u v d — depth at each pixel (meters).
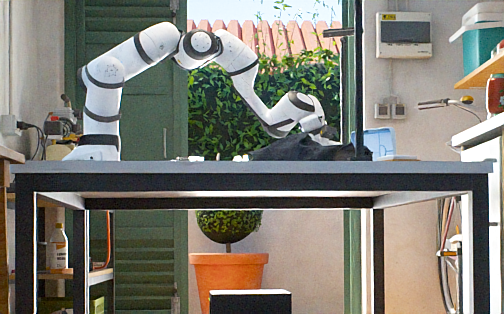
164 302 5.759
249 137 8.464
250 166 2.881
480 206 2.971
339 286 7.634
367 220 5.649
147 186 2.854
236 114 8.385
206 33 3.701
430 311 5.665
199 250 7.555
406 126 5.681
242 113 8.414
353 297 5.807
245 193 4.071
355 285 5.809
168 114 5.797
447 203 5.478
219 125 8.379
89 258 4.821
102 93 3.570
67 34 5.712
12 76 4.765
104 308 5.748
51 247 4.614
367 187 2.932
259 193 4.080
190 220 7.556
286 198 4.453
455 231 5.689
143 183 2.853
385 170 2.929
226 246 7.263
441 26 5.712
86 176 2.834
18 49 5.060
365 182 2.931
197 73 8.401
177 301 5.732
